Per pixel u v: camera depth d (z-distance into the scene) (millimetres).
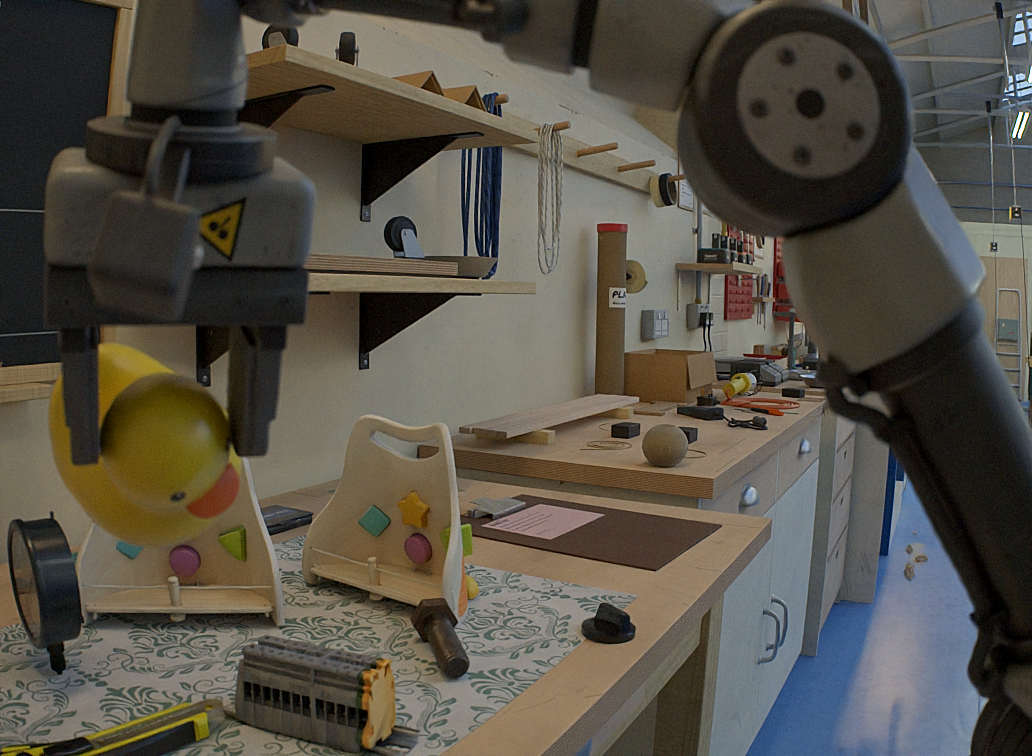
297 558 947
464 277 1346
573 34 234
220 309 288
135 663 637
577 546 1018
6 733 485
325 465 1383
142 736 488
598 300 2206
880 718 2247
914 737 2107
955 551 242
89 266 186
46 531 570
